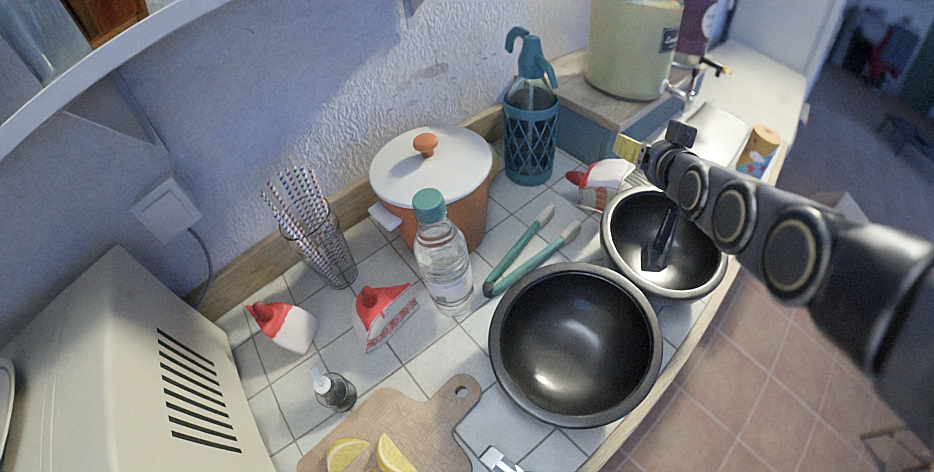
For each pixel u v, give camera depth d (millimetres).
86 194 251
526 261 510
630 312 397
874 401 814
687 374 1160
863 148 2093
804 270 97
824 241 89
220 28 293
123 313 221
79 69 104
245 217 463
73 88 106
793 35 1155
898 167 1882
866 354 61
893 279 56
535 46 464
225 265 475
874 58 2991
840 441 772
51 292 241
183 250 403
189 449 204
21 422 108
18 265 190
